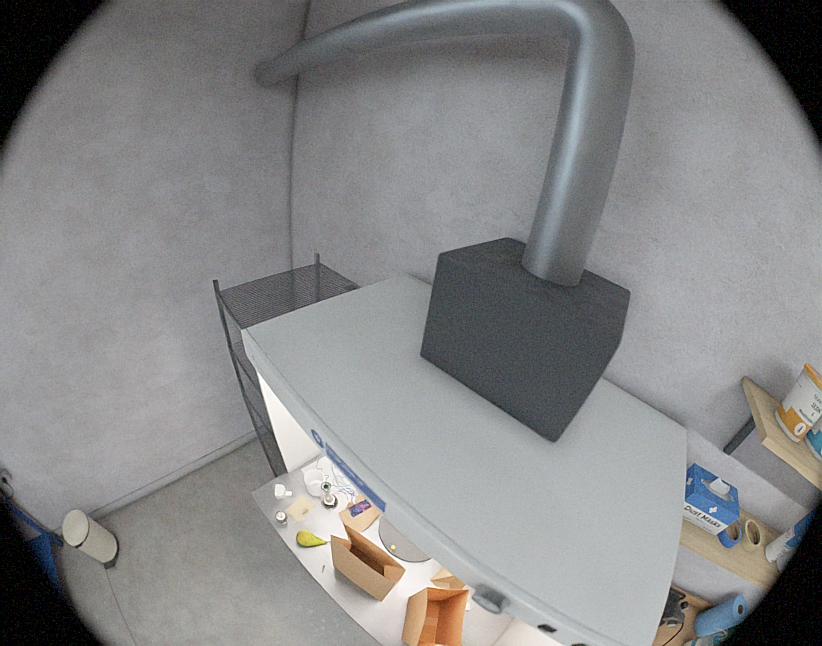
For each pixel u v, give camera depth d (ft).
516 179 2.199
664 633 1.354
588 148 1.178
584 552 0.992
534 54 1.613
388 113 2.780
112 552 2.762
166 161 2.842
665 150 1.322
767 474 1.095
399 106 2.654
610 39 0.814
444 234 2.895
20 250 1.458
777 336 1.032
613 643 0.563
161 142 2.640
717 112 0.916
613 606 0.724
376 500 1.323
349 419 1.581
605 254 1.922
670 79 1.047
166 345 4.026
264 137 3.796
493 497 1.269
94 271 2.603
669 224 1.500
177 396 4.515
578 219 1.376
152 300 3.559
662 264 1.628
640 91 1.248
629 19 0.983
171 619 2.391
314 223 4.440
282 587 3.809
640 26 0.963
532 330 1.457
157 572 3.066
